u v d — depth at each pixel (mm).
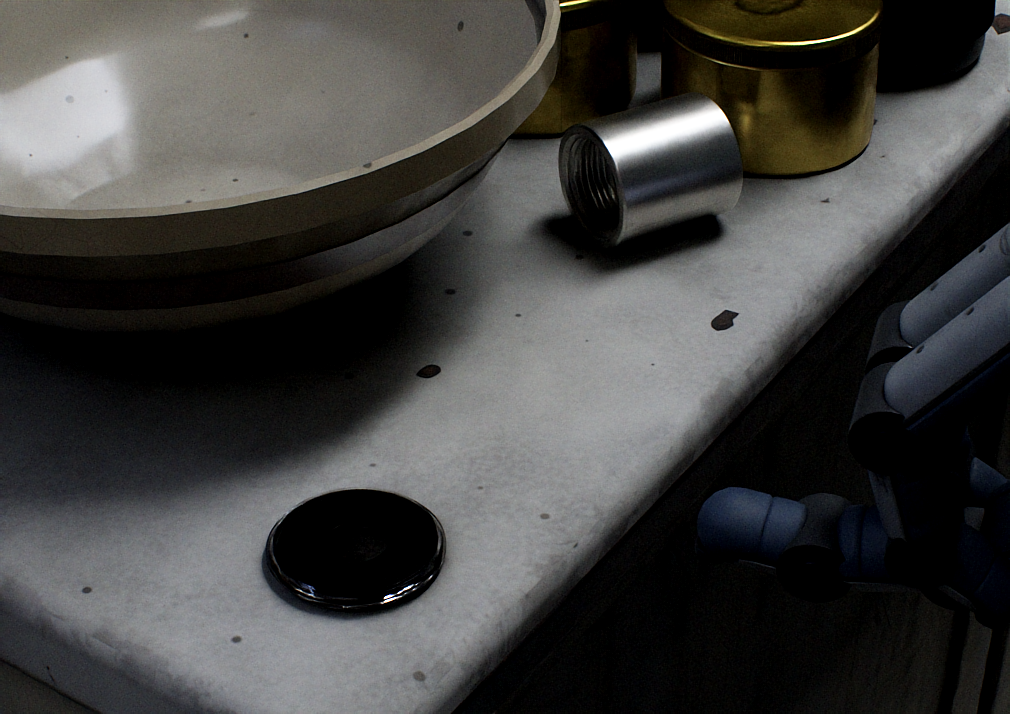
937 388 419
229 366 598
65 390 589
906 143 703
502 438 569
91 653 508
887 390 428
